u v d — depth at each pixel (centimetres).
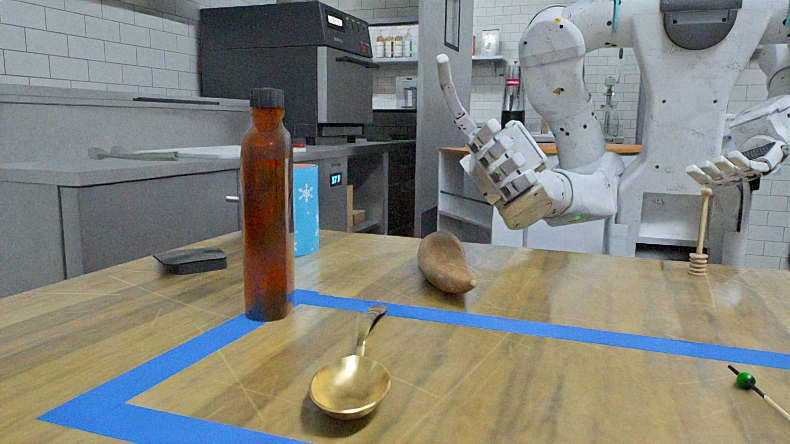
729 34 87.4
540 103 100.7
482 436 34.1
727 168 79.1
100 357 44.6
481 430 34.8
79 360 44.0
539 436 34.2
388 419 35.9
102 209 115.8
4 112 126.1
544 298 61.3
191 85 249.5
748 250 284.6
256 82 236.2
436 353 46.3
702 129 92.1
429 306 58.1
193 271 69.0
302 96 229.7
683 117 92.5
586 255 81.8
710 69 89.5
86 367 42.8
